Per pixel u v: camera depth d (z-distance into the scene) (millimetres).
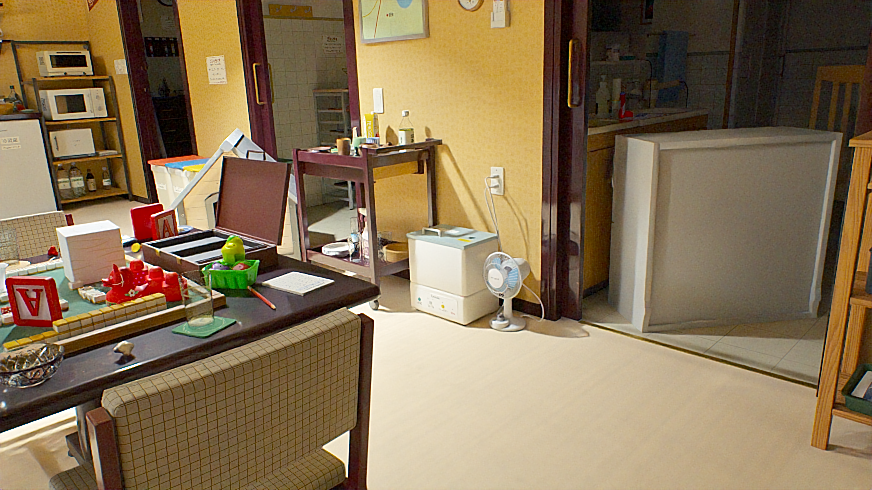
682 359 2277
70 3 5572
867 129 1738
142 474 845
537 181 2571
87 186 5924
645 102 3803
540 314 2700
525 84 2508
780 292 2561
